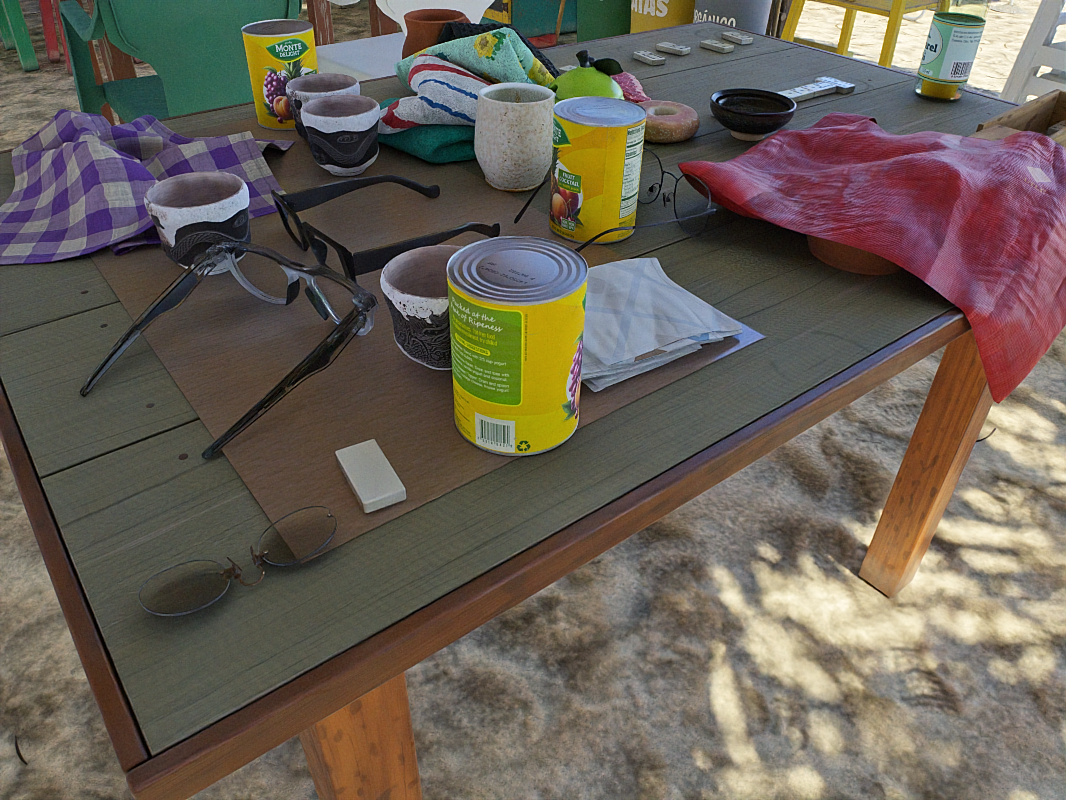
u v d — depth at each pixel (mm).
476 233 696
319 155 769
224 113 947
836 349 563
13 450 461
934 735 1141
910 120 977
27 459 456
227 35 1820
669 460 466
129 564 396
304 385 516
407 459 461
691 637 1267
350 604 380
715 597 1331
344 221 711
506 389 436
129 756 316
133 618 370
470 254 446
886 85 1099
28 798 1038
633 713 1161
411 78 824
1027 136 736
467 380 446
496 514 429
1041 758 1113
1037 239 658
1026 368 640
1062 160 722
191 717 331
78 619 368
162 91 2110
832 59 1203
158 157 745
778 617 1301
